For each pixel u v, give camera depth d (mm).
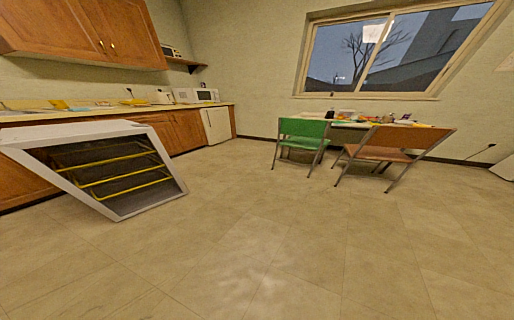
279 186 1410
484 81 1360
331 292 657
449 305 619
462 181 1514
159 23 1736
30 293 647
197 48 2102
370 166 1817
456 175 1627
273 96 2162
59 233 923
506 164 1586
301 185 1428
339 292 657
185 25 1960
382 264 767
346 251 830
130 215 1031
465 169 1761
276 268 746
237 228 966
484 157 1734
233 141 2734
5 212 1061
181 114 1789
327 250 834
